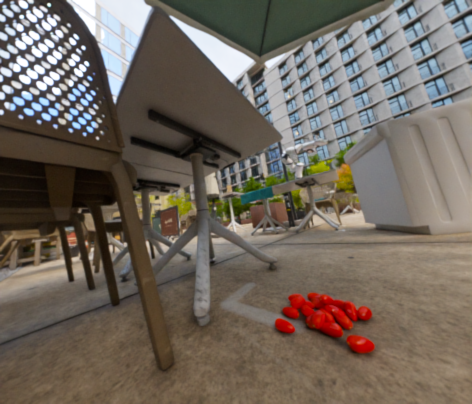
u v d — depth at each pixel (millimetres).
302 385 217
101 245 552
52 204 285
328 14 1400
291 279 582
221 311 431
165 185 1320
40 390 265
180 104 525
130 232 284
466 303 333
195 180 758
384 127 1094
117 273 1091
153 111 533
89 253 2162
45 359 338
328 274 582
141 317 457
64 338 405
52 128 232
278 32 1495
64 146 244
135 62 381
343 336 291
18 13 201
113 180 292
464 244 707
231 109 580
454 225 930
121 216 295
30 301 741
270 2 1313
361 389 203
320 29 1487
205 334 347
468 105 956
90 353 337
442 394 187
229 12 1311
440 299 357
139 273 278
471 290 374
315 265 699
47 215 727
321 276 572
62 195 284
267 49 1610
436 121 1002
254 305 439
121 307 542
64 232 1025
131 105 503
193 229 721
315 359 253
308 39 1512
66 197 290
